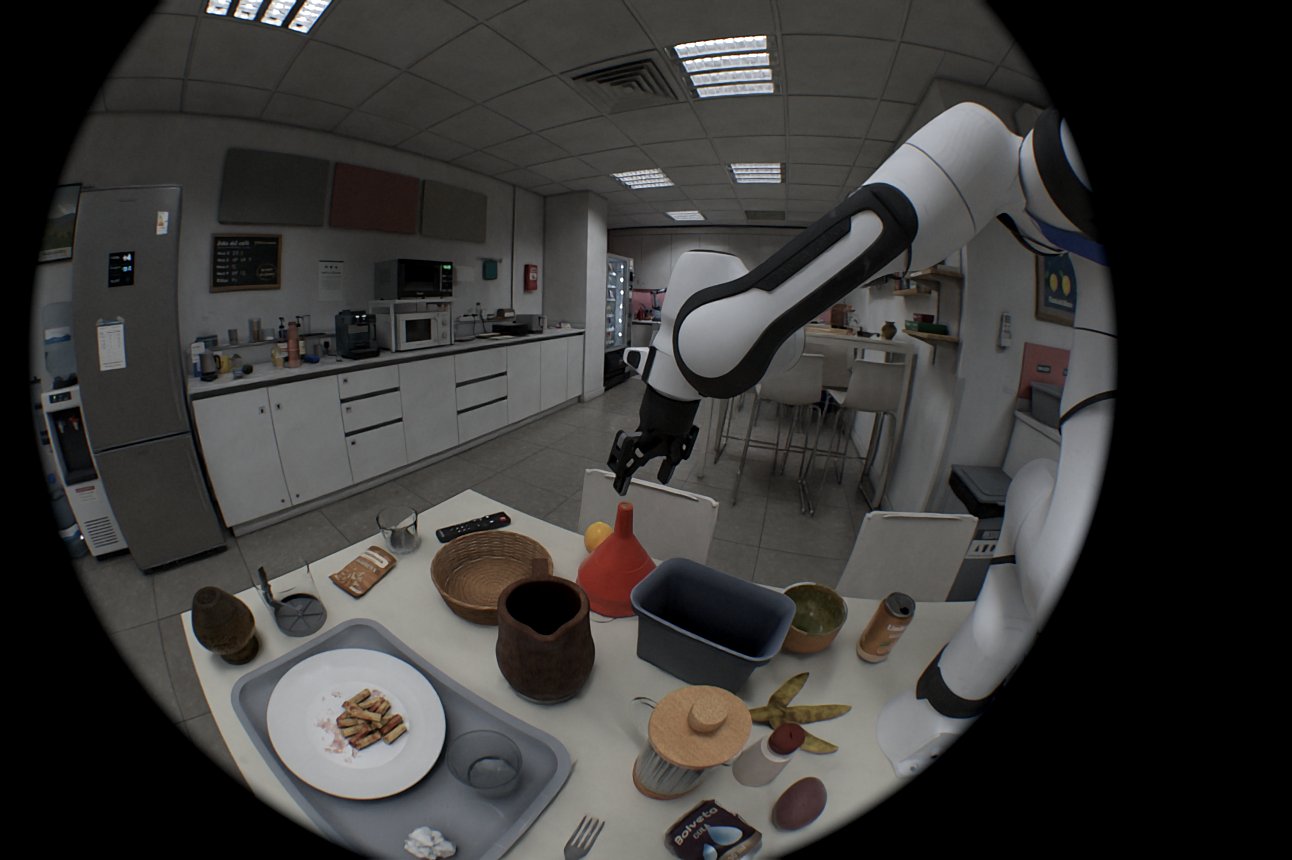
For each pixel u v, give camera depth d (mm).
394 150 2538
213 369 1313
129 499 700
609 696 352
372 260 2573
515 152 2890
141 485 778
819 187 2965
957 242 186
